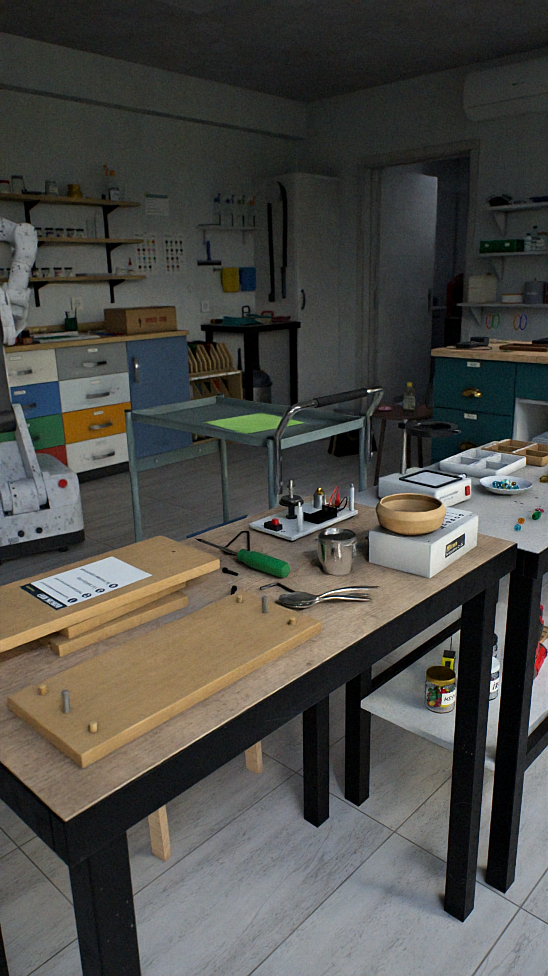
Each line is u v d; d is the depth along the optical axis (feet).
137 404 15.226
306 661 2.833
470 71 16.193
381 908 4.774
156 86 15.977
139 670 2.696
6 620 2.888
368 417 7.105
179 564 3.410
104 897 2.263
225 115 17.527
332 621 3.153
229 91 17.482
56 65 14.240
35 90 14.075
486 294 16.468
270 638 2.911
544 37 14.381
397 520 3.549
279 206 18.546
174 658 2.775
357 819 5.555
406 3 12.387
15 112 14.190
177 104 16.464
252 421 7.448
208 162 17.873
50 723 2.387
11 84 13.671
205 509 13.003
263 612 3.128
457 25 13.560
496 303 16.468
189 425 7.057
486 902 4.802
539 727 5.034
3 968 3.550
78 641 2.948
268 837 5.398
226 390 17.626
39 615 2.924
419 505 3.841
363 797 5.706
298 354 19.256
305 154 19.836
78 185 14.954
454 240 26.857
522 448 6.053
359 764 5.567
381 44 14.592
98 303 16.331
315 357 19.787
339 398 6.385
